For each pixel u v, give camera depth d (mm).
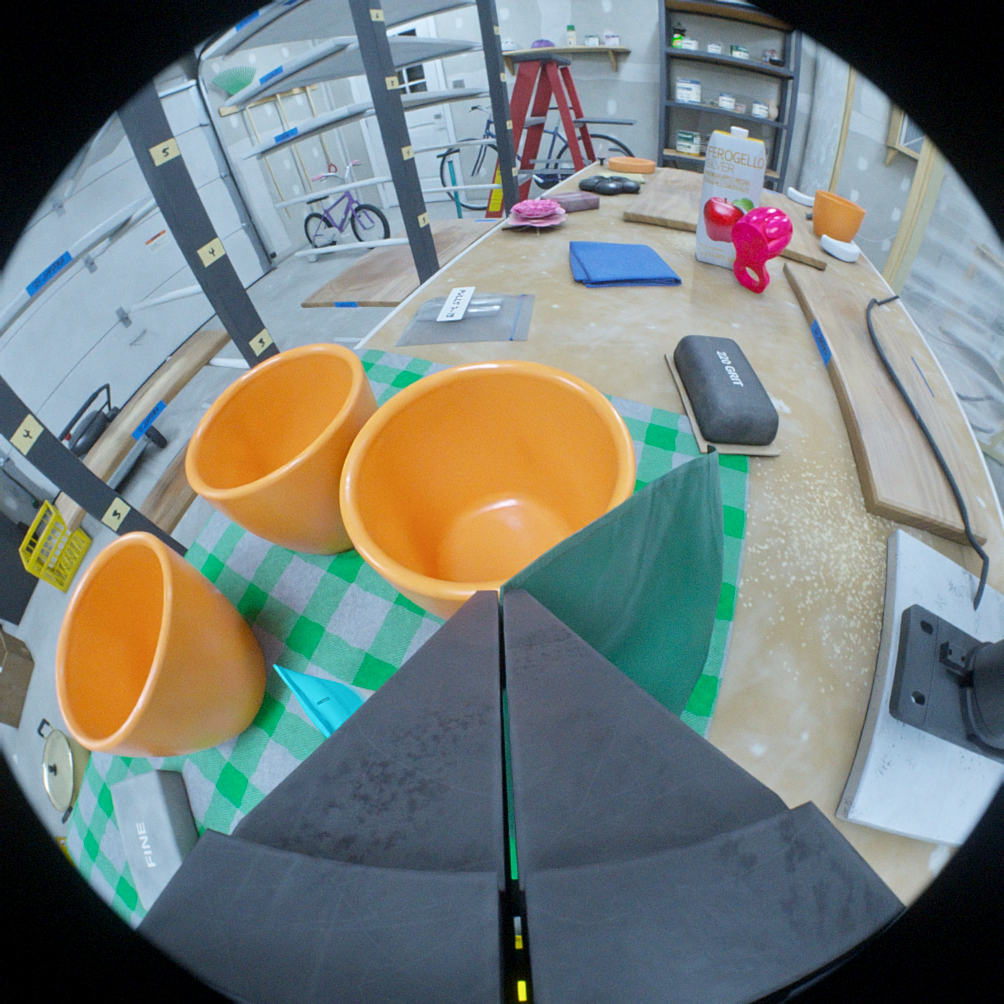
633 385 313
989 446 980
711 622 192
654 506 151
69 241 1079
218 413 205
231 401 212
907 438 233
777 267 443
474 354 357
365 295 843
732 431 246
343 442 180
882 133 1078
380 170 3032
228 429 215
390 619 223
